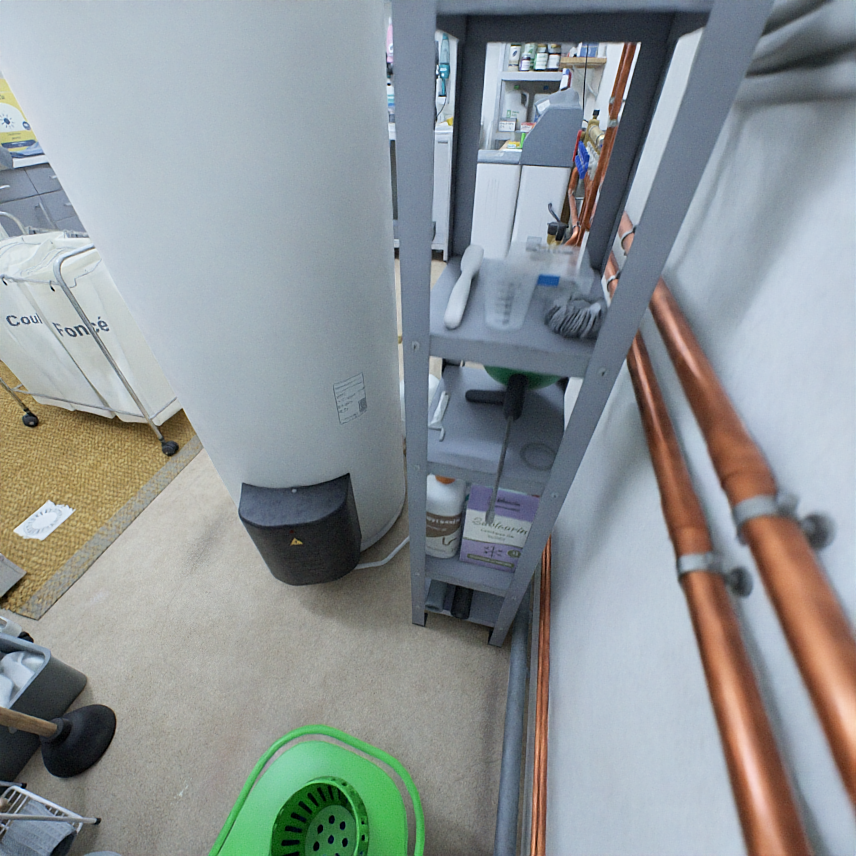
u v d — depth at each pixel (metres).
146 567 1.178
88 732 0.825
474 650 1.013
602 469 0.682
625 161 0.513
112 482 1.422
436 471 0.608
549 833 0.600
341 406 0.799
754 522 0.223
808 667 0.170
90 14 0.376
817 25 0.237
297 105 0.475
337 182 0.559
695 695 0.312
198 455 1.533
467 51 0.481
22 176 1.853
